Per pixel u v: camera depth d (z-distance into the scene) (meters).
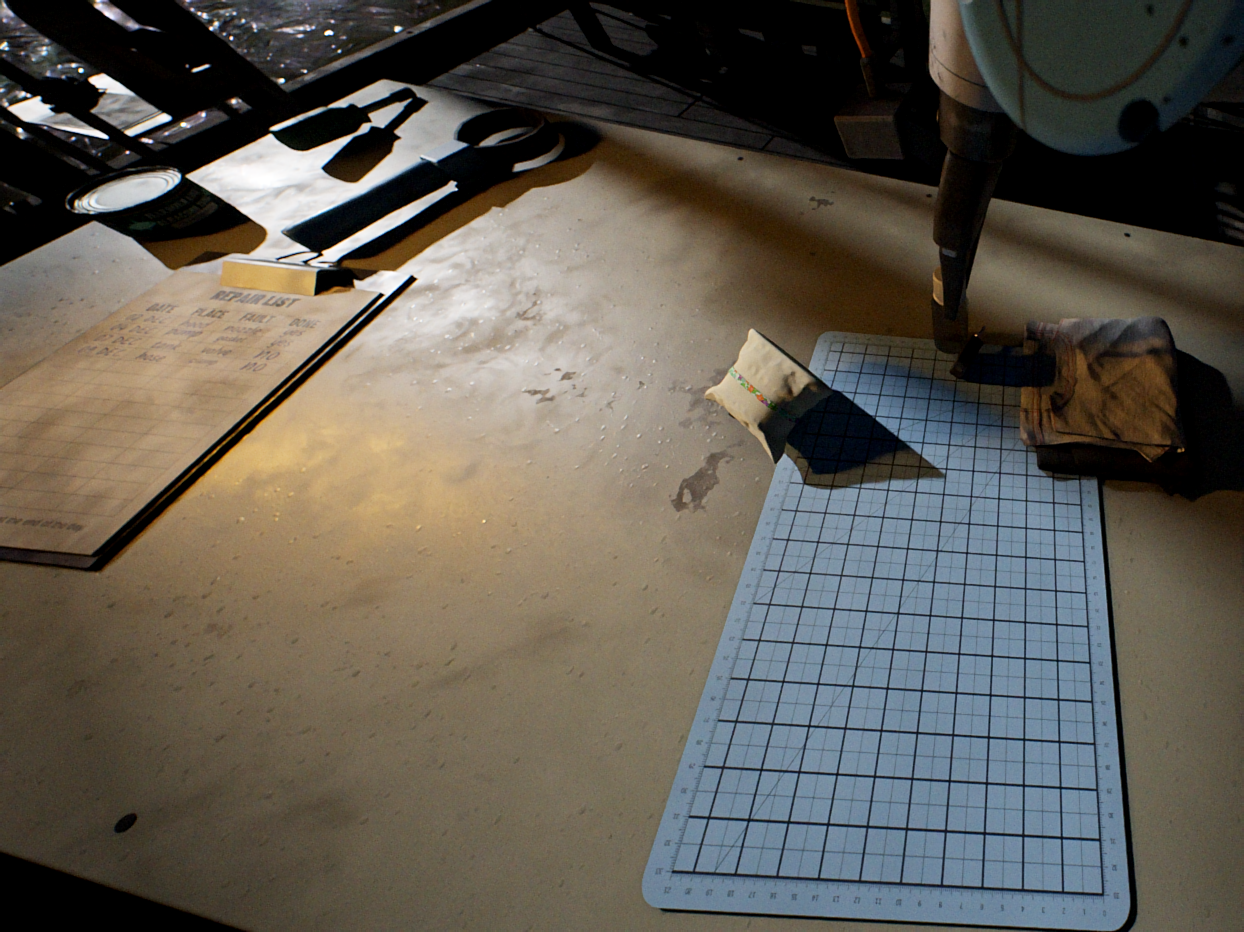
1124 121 0.082
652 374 0.389
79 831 0.228
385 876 0.227
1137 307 0.470
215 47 1.443
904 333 0.431
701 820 0.243
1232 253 0.526
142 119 1.378
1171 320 0.463
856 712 0.273
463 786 0.246
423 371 0.376
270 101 1.788
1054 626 0.304
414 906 0.222
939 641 0.295
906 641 0.294
